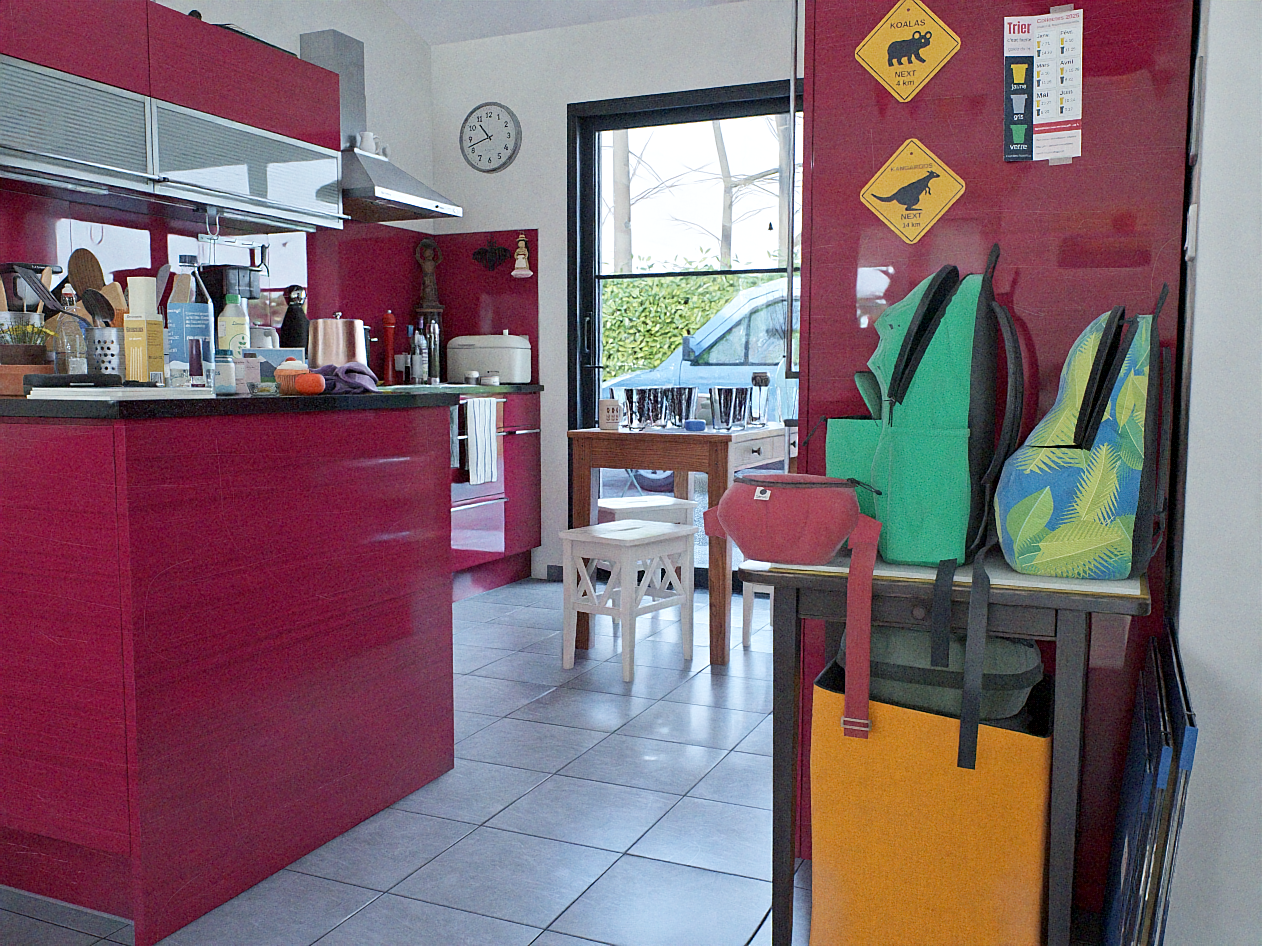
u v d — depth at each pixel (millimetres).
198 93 3441
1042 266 1902
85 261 2133
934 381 1658
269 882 2072
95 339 2153
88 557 1800
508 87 5049
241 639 1998
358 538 2296
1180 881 1691
